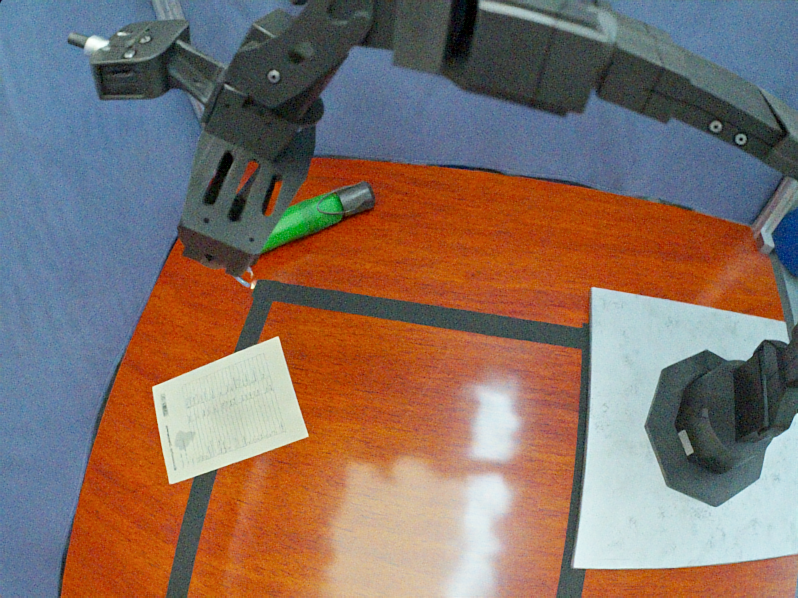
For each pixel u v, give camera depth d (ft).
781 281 2.013
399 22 0.473
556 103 0.470
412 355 1.913
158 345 1.985
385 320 2.000
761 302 1.944
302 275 2.139
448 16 0.450
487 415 1.769
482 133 2.231
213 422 1.788
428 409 1.794
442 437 1.735
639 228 2.203
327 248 2.211
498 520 1.560
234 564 1.489
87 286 1.655
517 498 1.597
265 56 0.542
